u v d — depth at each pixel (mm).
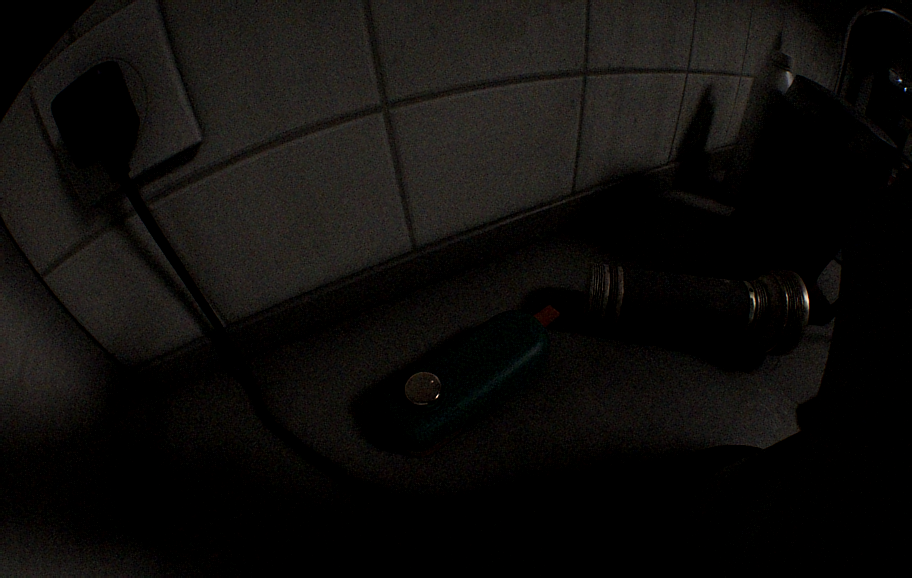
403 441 163
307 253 211
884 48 535
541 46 186
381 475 170
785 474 54
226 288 196
